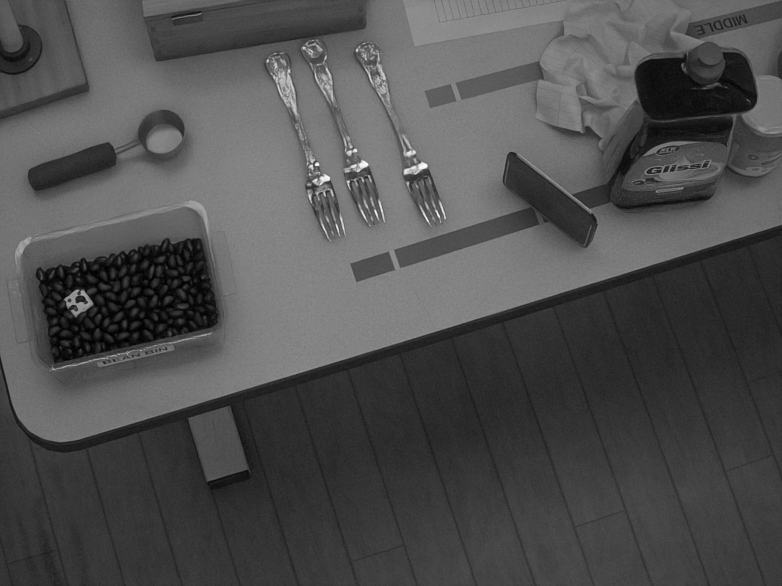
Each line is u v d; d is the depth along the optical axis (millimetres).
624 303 2273
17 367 1459
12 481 2185
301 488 2186
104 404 1448
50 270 1463
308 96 1548
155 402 1449
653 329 2261
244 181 1519
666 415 2220
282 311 1478
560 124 1525
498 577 2147
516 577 2147
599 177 1522
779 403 2226
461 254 1496
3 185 1518
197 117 1541
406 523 2171
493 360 2245
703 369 2242
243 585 2142
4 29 1482
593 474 2193
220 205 1511
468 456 2201
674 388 2233
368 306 1480
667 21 1555
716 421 2217
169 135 1532
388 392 2230
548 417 2219
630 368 2242
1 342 1467
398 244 1499
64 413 1445
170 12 1473
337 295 1483
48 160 1526
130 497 2180
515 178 1483
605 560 2154
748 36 1573
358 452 2202
